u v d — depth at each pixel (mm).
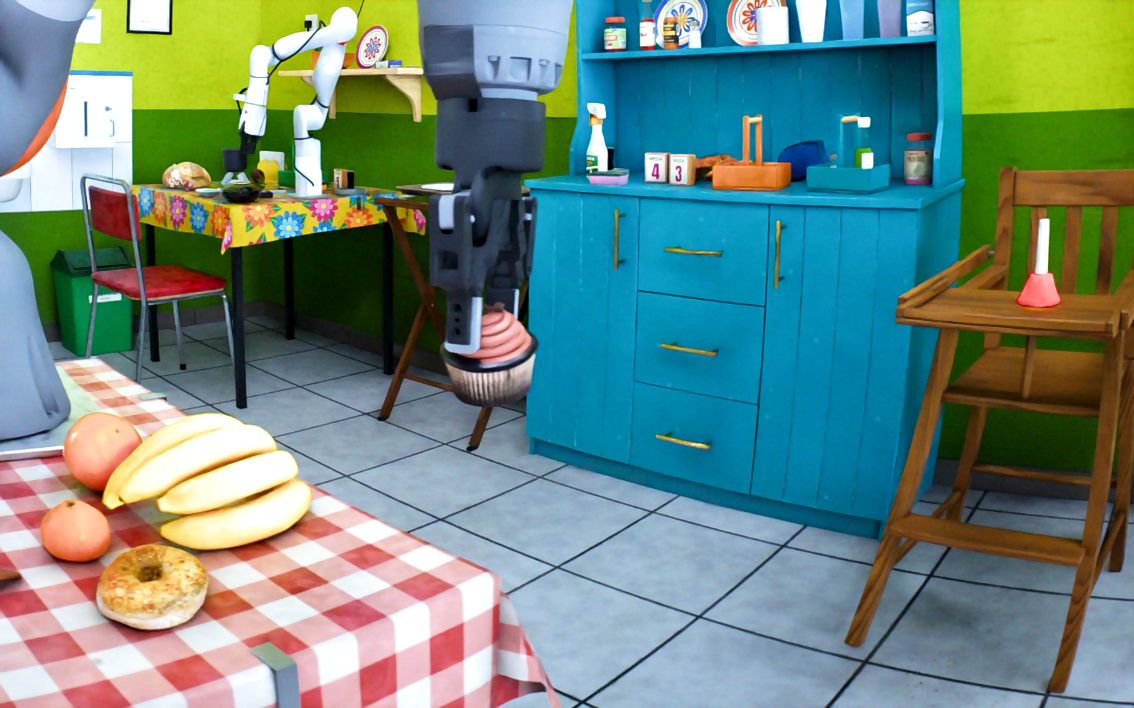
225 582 628
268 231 3138
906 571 1595
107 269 3650
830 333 1947
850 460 1851
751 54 2617
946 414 2038
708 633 1508
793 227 2057
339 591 624
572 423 2497
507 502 2275
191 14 4363
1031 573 1422
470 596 630
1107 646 1049
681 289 2279
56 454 858
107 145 3881
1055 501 1717
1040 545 1122
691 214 2279
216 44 4443
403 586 633
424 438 2794
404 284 3711
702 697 1281
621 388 2385
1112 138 1794
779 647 1406
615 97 2983
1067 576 1355
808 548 1810
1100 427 1120
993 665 1140
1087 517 1080
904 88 2244
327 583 636
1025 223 1954
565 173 3137
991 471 1586
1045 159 1932
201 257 4283
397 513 2218
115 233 3093
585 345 2493
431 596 616
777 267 2035
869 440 1824
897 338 1816
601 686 1364
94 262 3239
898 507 1383
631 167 2914
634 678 1379
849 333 1910
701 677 1349
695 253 2211
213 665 505
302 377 3454
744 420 2088
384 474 2491
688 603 1645
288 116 4391
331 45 3272
